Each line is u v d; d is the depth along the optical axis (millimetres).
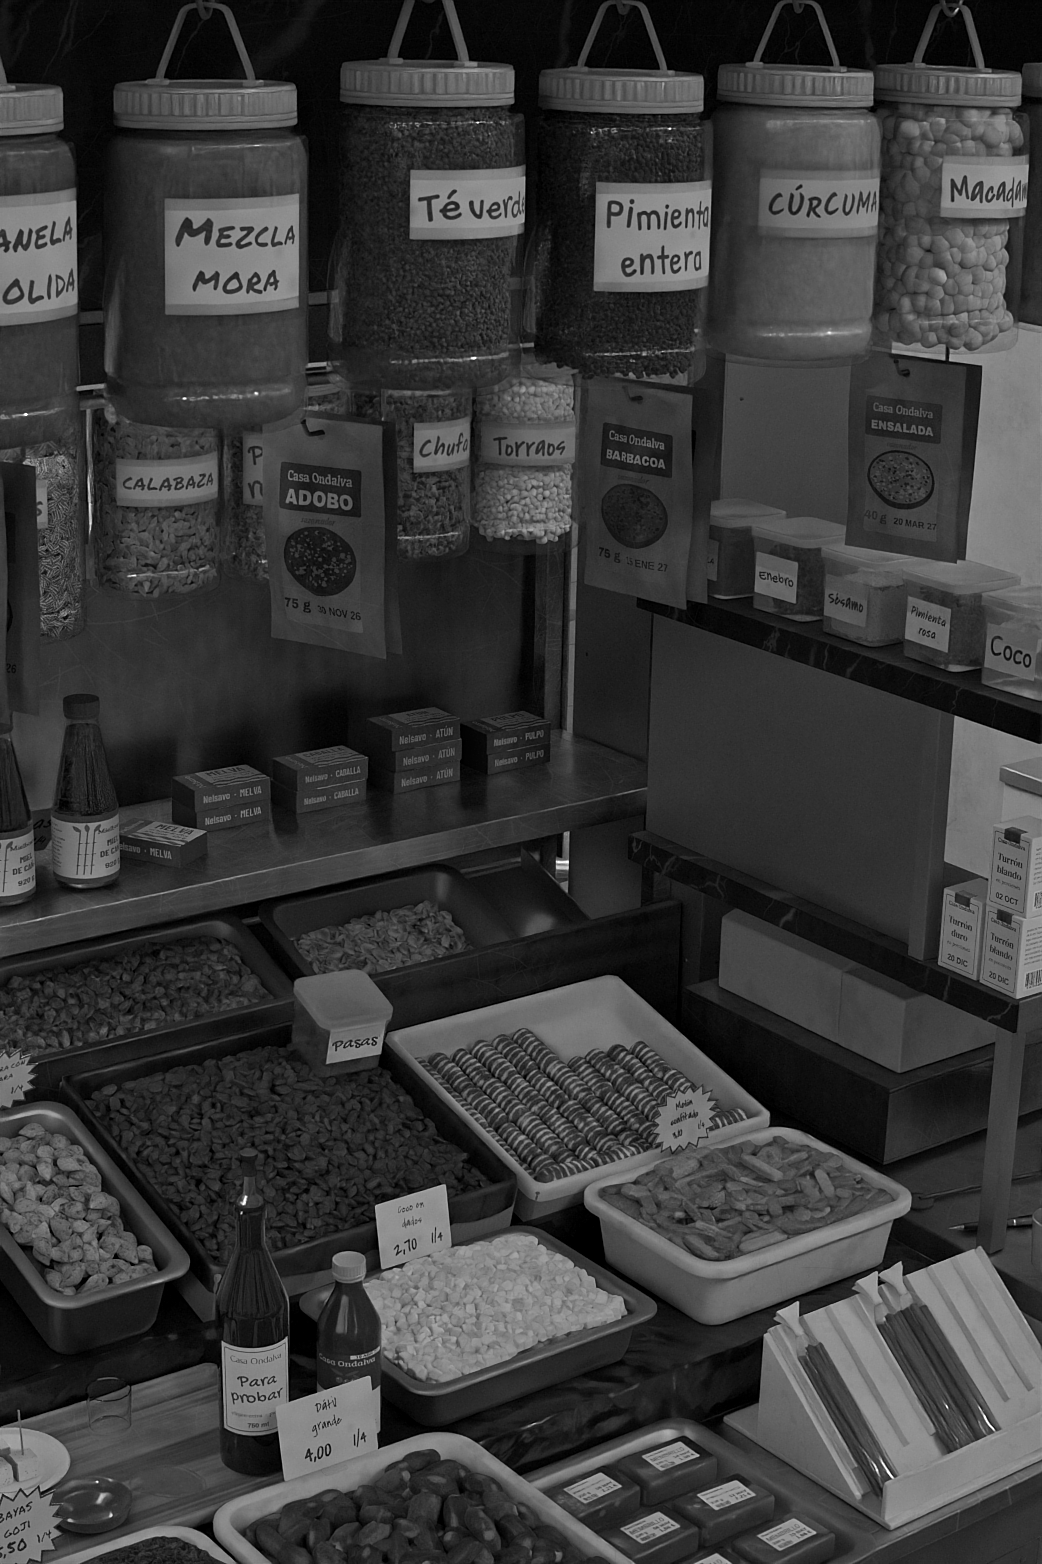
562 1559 2427
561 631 3735
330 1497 2530
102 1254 2752
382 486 2318
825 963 3334
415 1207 2902
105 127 2242
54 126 1615
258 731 3512
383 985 3326
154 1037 3137
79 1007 3265
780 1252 2900
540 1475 2704
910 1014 3234
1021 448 5116
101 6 2208
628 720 3656
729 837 3344
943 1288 2895
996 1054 2975
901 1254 3077
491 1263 2869
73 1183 2836
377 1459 2588
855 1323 2832
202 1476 2582
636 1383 2790
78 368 2289
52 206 1611
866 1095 3246
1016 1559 2964
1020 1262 3018
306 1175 2908
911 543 2803
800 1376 2754
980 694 2898
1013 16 2852
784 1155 3123
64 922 3038
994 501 5201
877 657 3033
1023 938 2926
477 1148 3035
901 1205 3006
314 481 2359
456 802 3451
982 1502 2719
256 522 2780
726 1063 3465
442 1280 2840
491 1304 2794
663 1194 3008
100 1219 2782
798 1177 3035
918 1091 3243
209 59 2284
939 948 3038
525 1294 2799
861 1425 2720
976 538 5259
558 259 1924
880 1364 2811
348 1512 2449
